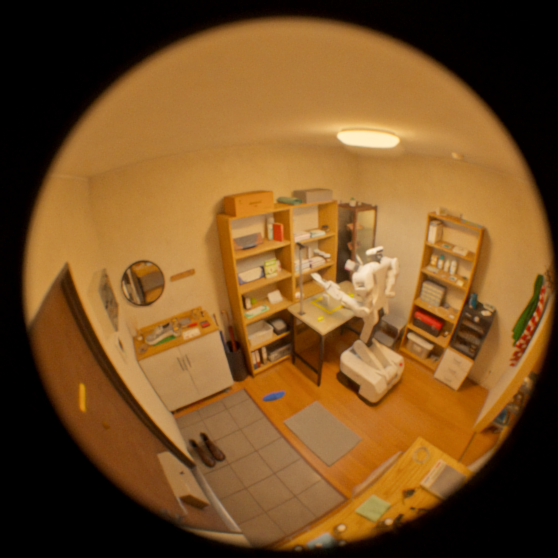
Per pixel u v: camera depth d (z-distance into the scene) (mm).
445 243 2114
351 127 974
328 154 2477
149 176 1532
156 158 1497
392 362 2228
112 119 340
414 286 2718
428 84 274
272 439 1937
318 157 2417
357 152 2719
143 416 1129
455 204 1938
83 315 773
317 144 2181
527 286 1419
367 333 2227
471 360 1884
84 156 545
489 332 1921
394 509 677
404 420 1960
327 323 2212
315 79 364
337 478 1516
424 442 1021
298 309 2434
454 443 1528
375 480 1430
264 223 2347
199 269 2121
